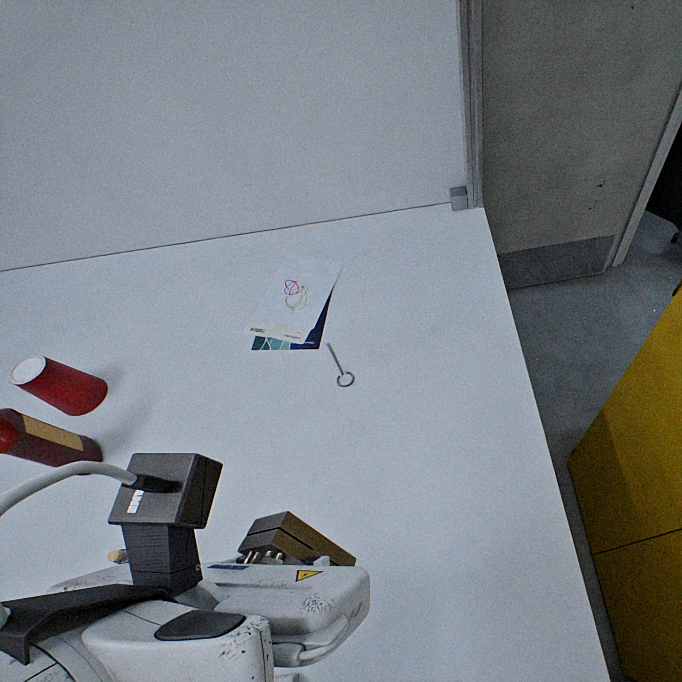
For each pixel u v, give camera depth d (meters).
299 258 0.835
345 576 0.253
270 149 0.733
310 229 0.876
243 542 0.314
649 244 1.821
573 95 1.073
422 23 0.605
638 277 1.736
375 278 0.798
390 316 0.751
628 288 1.712
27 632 0.127
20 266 0.871
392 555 0.557
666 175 1.620
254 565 0.273
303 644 0.196
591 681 0.478
